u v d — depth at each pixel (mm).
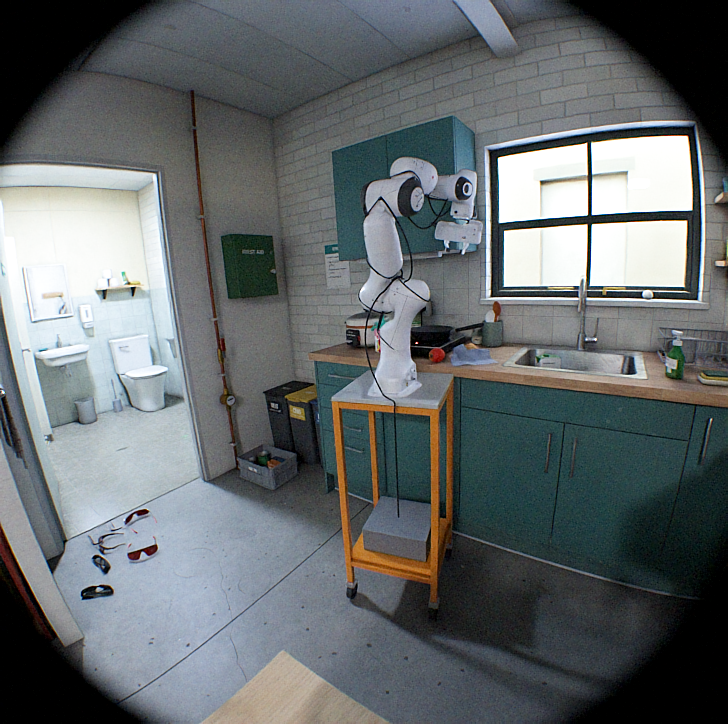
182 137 2088
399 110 2031
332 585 1552
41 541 1644
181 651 1227
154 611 1407
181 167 2113
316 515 2055
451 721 955
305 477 2468
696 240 1436
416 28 1615
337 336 2699
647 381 1179
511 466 1515
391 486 1939
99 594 1476
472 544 1743
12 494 1053
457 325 2120
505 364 1515
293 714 435
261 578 1605
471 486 1651
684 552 1156
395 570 1367
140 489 2377
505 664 1126
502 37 1454
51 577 1149
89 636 1241
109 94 1703
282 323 2907
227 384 2545
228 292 2471
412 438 1788
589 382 1233
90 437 3297
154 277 4210
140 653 1200
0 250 1747
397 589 1509
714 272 1346
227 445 2587
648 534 1232
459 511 1718
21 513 1075
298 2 1372
